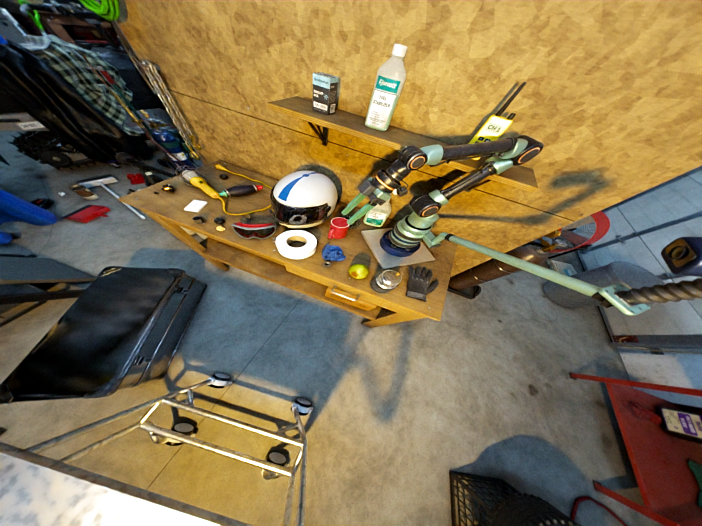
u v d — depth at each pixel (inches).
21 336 43.31
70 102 60.53
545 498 41.36
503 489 38.54
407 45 17.95
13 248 54.66
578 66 15.69
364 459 40.41
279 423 41.62
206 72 26.59
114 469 34.36
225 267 59.46
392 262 31.00
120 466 34.67
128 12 23.59
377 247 32.48
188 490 34.30
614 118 17.40
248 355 48.30
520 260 17.05
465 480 41.01
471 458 43.35
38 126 60.56
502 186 25.97
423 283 29.25
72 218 63.43
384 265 30.34
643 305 11.88
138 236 63.58
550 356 61.84
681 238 9.11
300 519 19.24
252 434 39.92
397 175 16.16
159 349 40.97
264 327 52.92
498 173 19.14
